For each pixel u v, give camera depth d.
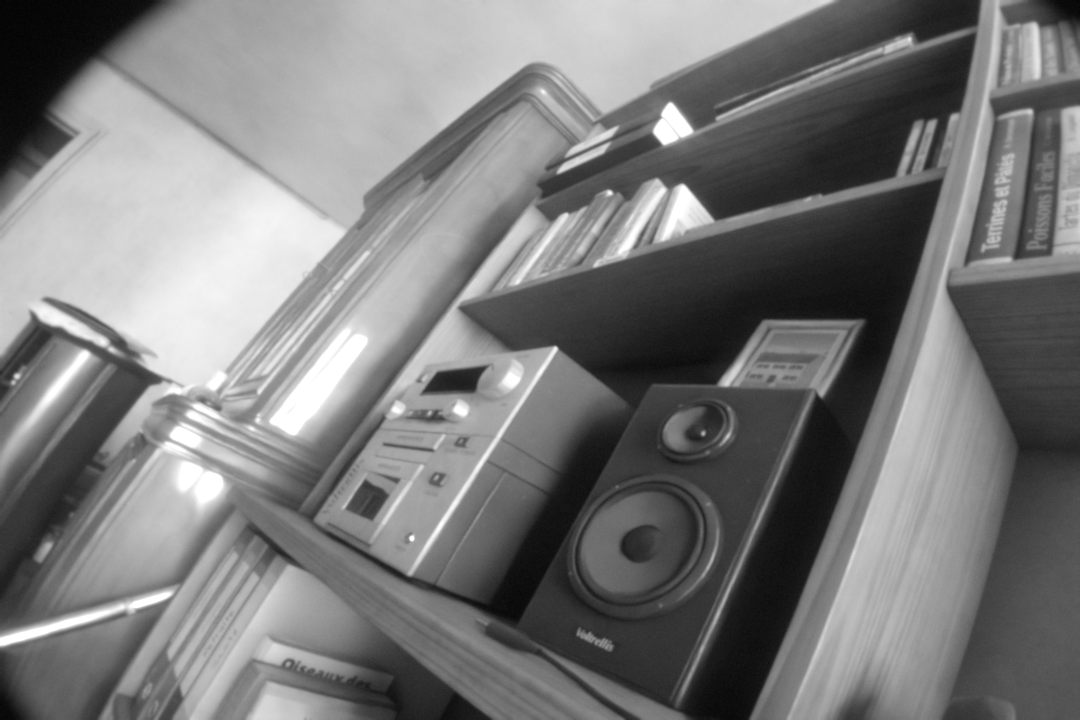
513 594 0.497
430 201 1.283
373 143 2.942
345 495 0.611
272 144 3.282
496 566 0.485
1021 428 0.462
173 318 3.362
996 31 0.488
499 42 2.050
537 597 0.402
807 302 0.629
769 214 0.542
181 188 3.322
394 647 0.676
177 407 0.946
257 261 3.661
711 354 0.819
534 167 1.448
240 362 1.988
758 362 0.511
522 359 0.542
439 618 0.297
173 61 2.757
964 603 0.411
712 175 0.864
